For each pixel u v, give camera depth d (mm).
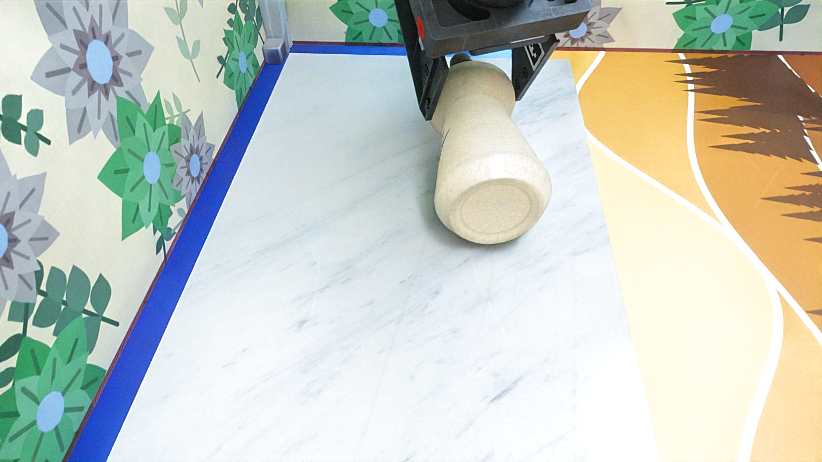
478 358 318
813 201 404
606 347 321
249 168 436
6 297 241
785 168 429
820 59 536
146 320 343
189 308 345
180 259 377
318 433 289
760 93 499
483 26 314
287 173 432
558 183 418
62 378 278
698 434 288
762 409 297
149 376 314
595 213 396
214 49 435
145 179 345
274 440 287
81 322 291
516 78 413
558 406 297
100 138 300
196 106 409
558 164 433
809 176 422
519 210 348
